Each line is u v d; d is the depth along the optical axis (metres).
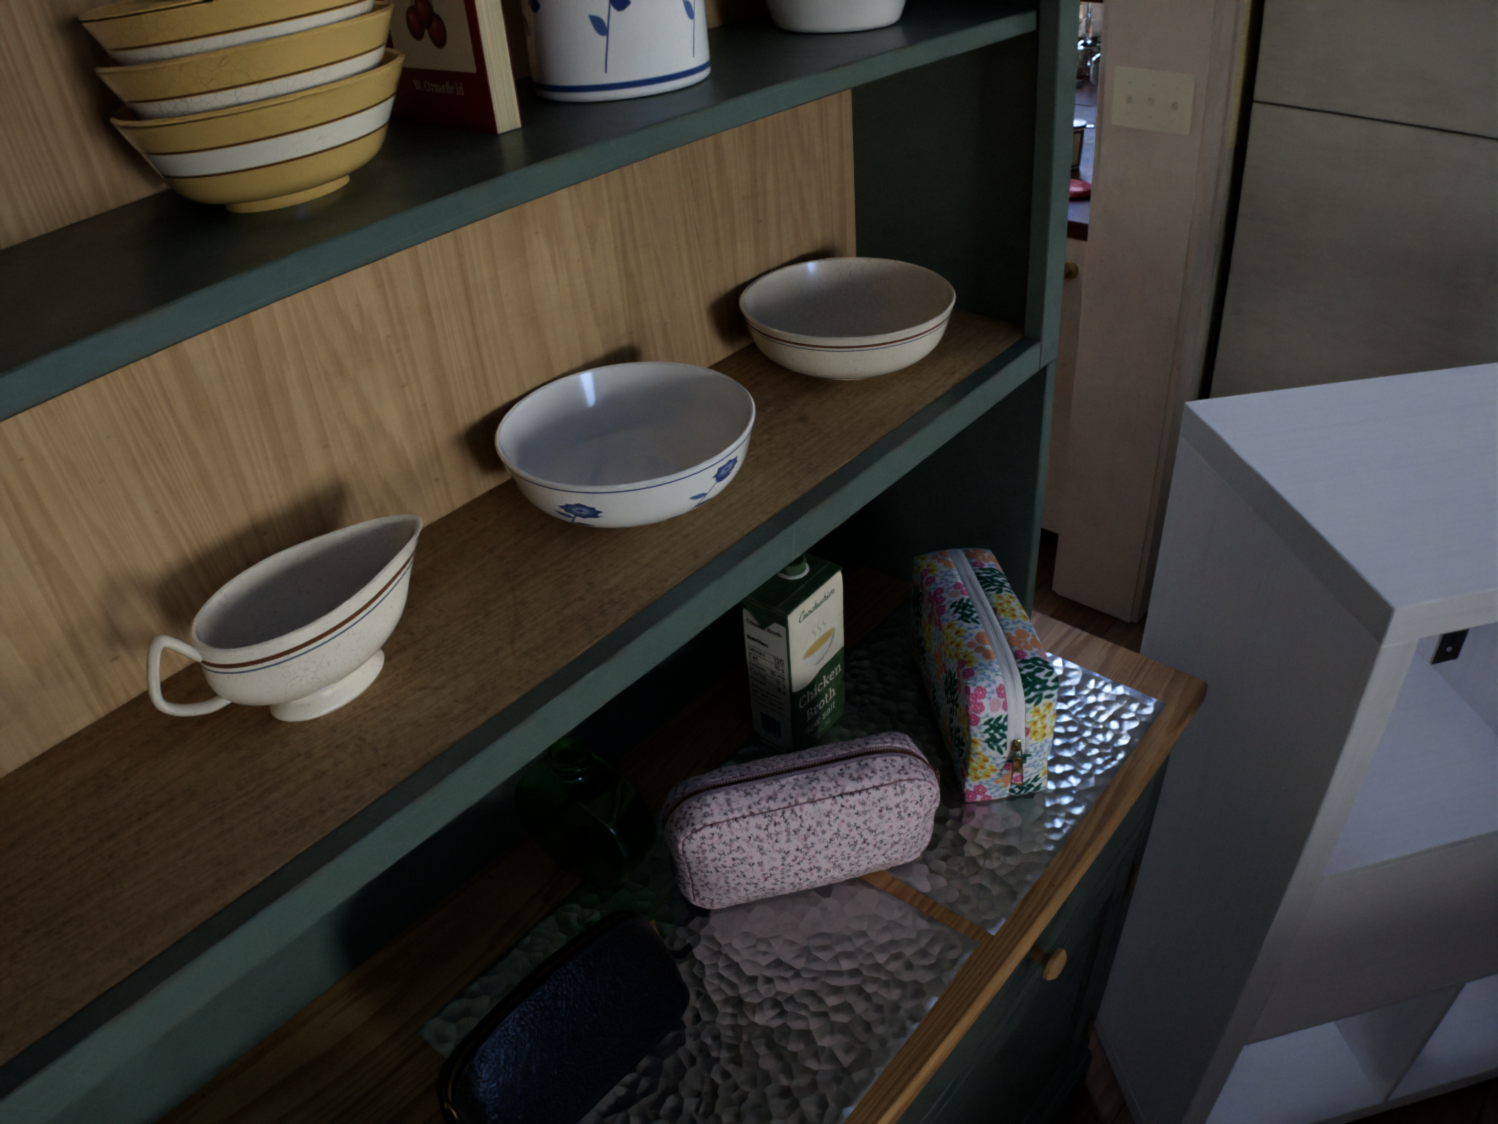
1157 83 1.873
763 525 0.781
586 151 0.551
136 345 0.412
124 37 0.439
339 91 0.472
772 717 1.075
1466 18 1.623
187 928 0.523
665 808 0.912
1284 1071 1.540
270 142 0.471
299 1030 0.873
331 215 0.494
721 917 0.941
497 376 0.826
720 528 0.783
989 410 1.103
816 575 1.025
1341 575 0.916
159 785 0.611
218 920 0.526
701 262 0.953
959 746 1.008
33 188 0.534
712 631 1.161
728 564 0.745
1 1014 0.482
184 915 0.530
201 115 0.451
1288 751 1.039
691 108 0.604
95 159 0.553
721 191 0.941
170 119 0.453
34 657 0.620
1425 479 0.996
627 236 0.876
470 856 0.989
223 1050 0.835
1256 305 2.149
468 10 0.560
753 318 0.994
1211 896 1.241
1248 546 1.072
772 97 0.642
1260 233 2.070
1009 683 0.957
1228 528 1.108
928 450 0.896
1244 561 1.084
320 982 0.895
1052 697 0.958
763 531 0.775
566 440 0.869
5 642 0.603
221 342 0.649
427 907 0.967
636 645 0.689
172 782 0.613
